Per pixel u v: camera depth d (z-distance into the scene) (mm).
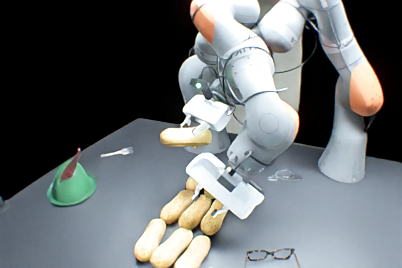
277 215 717
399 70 1917
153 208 780
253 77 525
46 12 866
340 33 614
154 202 810
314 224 655
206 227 644
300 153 1064
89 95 1282
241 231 670
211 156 588
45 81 985
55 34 965
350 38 625
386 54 1944
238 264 557
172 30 1890
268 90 500
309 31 2341
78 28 1089
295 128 531
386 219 590
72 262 534
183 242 595
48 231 633
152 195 846
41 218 686
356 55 641
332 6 547
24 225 634
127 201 813
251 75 530
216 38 594
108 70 1379
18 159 892
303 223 667
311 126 2803
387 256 453
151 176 959
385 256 456
